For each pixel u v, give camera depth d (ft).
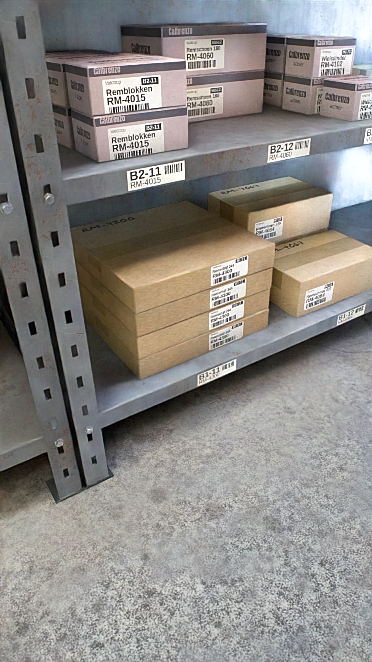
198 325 2.512
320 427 2.762
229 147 1.992
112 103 1.746
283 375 3.151
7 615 1.913
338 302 3.066
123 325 2.410
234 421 2.814
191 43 2.224
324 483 2.439
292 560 2.100
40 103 1.496
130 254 2.460
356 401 2.935
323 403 2.926
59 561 2.110
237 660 1.770
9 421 2.232
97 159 1.814
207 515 2.298
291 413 2.860
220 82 2.402
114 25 2.687
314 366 3.223
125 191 1.814
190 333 2.506
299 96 2.574
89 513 2.315
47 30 2.519
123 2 2.653
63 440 2.205
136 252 2.479
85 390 2.139
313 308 2.962
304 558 2.106
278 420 2.815
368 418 2.813
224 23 2.426
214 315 2.545
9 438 2.143
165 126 1.885
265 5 3.118
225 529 2.234
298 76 2.540
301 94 2.558
